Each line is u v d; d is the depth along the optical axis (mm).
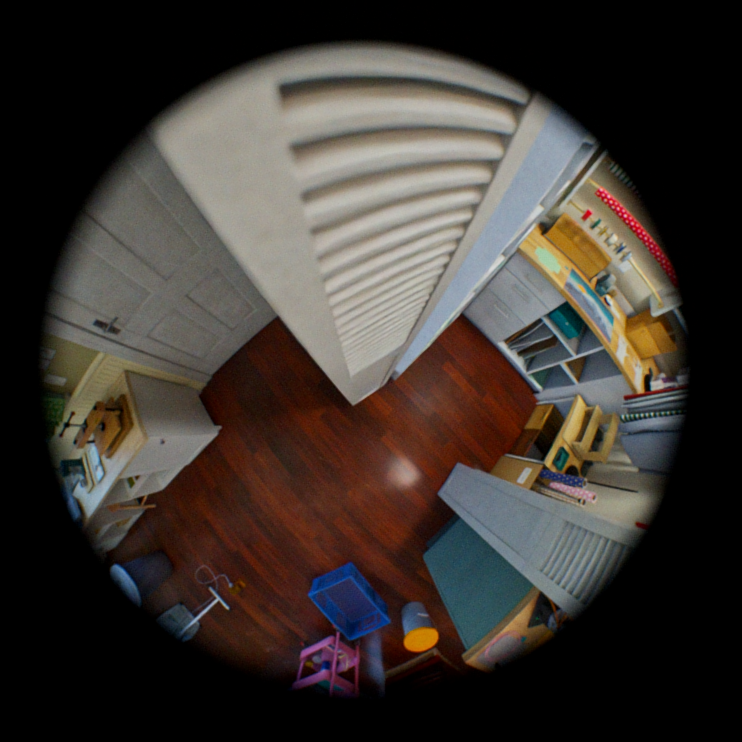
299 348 1626
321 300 179
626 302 747
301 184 79
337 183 97
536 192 175
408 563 1169
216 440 1402
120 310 614
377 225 135
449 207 153
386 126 76
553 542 404
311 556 1178
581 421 1000
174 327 960
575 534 358
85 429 499
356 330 306
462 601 612
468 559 828
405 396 1530
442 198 144
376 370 764
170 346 1019
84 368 560
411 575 1137
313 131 57
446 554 979
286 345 1632
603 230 561
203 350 1288
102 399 736
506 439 1433
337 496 1321
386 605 1045
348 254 153
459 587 699
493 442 1429
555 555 366
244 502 1277
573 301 780
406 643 742
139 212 436
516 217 225
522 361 1509
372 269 186
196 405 1307
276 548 1184
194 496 1256
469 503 955
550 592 287
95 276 429
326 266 151
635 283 643
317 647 786
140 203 416
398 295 275
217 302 1111
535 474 954
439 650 872
